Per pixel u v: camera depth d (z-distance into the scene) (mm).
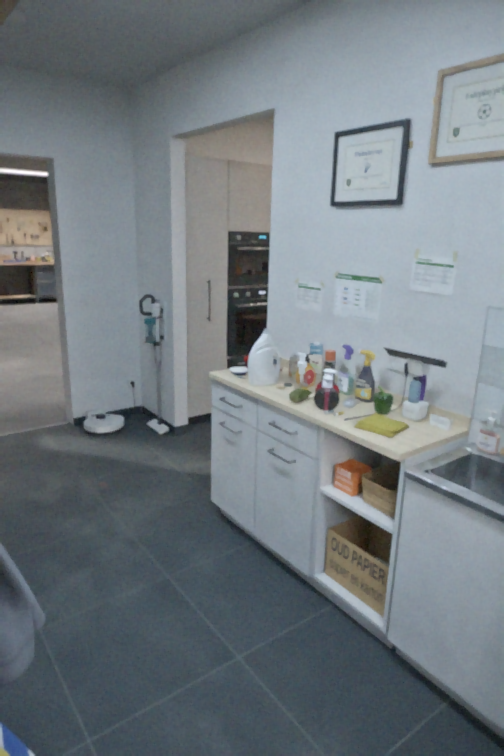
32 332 8273
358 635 2196
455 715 1840
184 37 2953
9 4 358
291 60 2611
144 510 3127
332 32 2375
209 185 4013
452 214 2024
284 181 2781
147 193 4094
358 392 2402
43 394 5235
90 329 4331
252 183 4242
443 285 2095
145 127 3965
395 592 1971
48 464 3697
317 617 2293
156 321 4125
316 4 2427
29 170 10200
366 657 2083
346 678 1982
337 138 2413
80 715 1802
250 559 2686
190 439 4207
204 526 2975
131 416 4687
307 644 2141
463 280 2026
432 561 1809
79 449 3961
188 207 3951
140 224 4275
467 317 2035
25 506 3136
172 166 3748
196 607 2334
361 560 2194
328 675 1993
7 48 3216
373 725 1795
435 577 1808
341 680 1972
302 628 2226
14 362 6429
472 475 2008
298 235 2753
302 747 1711
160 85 3693
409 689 1941
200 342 4303
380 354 2416
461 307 2050
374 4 2174
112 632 2176
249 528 2758
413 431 2052
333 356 2549
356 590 2244
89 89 3892
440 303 2123
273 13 2598
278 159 2795
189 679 1959
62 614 2270
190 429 4418
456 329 2081
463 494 1663
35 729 1748
